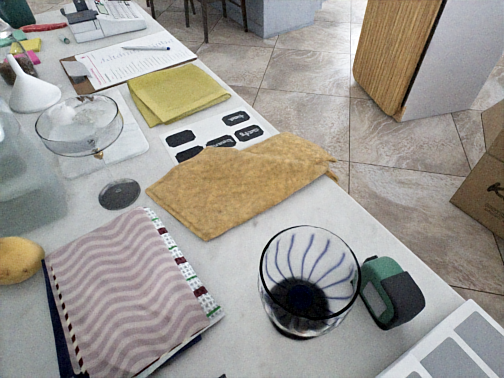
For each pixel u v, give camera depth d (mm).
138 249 409
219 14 2986
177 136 627
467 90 1772
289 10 2569
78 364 332
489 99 1964
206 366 355
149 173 561
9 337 381
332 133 1771
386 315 354
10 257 394
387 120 1841
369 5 1794
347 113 1895
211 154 560
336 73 2212
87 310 358
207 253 452
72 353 339
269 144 577
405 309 329
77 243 413
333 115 1884
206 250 455
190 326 360
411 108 1764
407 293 334
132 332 342
